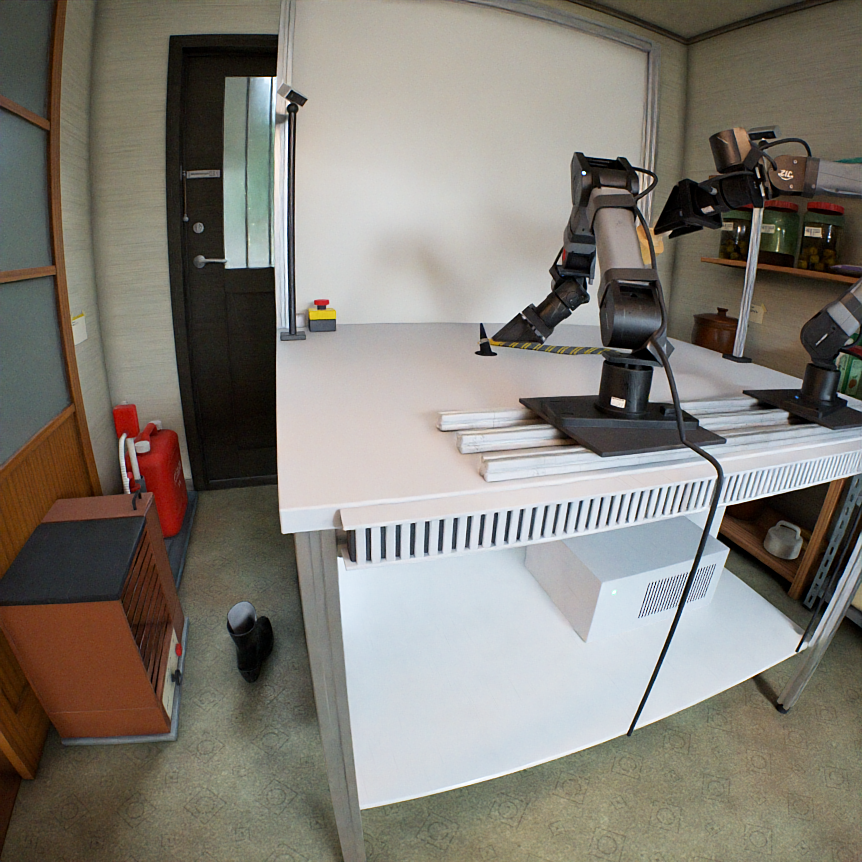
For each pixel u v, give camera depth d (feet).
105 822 2.411
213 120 5.464
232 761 3.068
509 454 1.558
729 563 5.573
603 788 2.955
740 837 2.428
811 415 2.093
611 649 3.335
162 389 6.305
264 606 4.747
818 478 1.900
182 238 5.819
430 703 2.894
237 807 2.727
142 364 6.100
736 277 6.767
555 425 1.818
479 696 2.955
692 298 7.735
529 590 4.007
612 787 2.955
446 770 2.435
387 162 4.073
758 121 5.724
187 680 3.733
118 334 5.857
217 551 5.579
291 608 4.754
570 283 3.034
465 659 3.266
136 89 4.799
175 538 5.722
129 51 4.571
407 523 1.320
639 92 4.399
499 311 4.900
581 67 4.155
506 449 1.761
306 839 2.575
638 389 1.757
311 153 3.866
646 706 2.819
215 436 7.031
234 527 6.104
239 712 3.498
